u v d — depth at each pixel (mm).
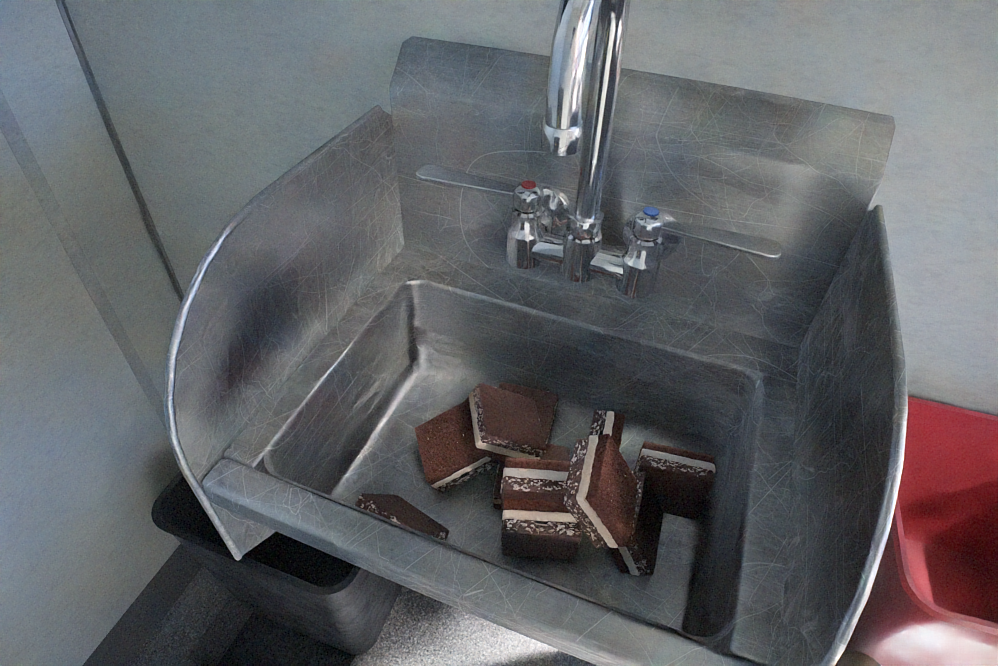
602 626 381
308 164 473
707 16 465
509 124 534
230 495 447
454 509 584
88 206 817
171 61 699
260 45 638
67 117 753
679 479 543
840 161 453
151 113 768
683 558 548
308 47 618
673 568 542
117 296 904
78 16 707
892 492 286
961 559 625
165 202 877
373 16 570
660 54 496
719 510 544
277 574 891
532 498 510
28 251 753
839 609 301
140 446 1029
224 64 673
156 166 832
